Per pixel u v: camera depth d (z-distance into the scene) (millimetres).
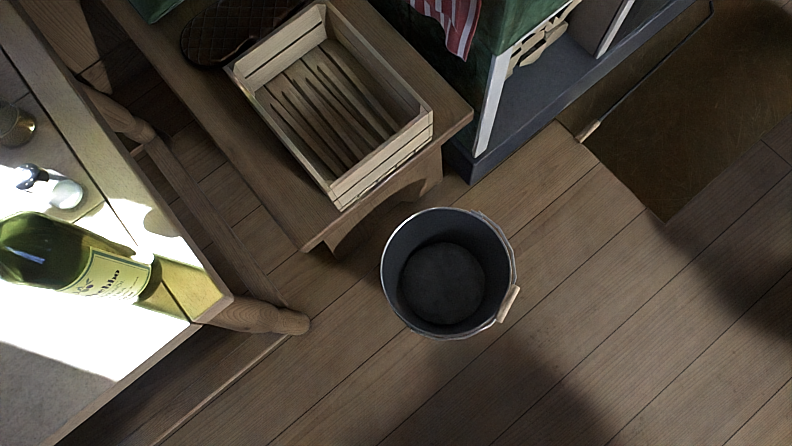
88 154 671
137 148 1393
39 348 608
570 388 1270
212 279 620
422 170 1234
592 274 1339
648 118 1441
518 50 1204
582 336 1301
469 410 1271
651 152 1414
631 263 1341
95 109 712
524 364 1291
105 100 1181
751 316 1290
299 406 1296
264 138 992
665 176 1394
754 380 1251
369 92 978
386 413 1280
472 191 1417
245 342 1239
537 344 1302
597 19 1221
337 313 1352
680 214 1367
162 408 1214
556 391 1270
